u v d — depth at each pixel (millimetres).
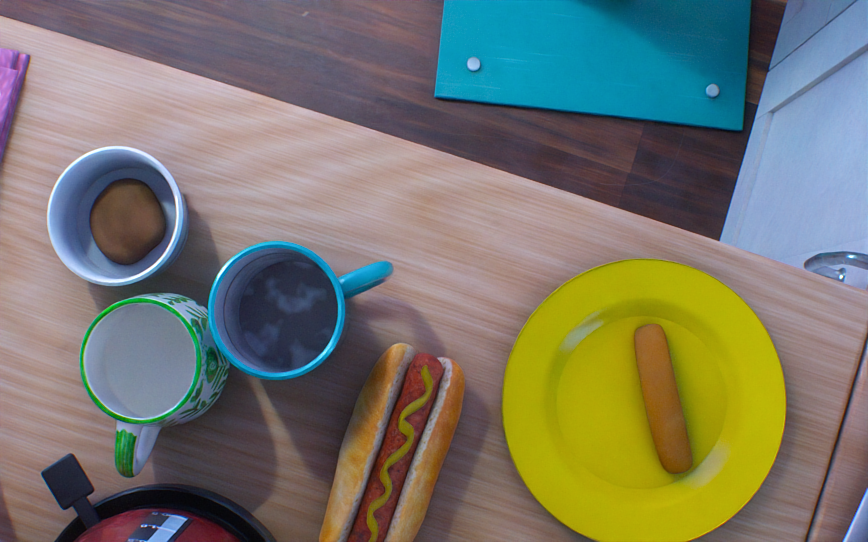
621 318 818
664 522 800
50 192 828
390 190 827
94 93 832
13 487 817
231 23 1746
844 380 820
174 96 831
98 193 823
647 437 814
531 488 799
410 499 773
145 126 830
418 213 827
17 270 825
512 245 825
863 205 1073
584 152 1735
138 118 831
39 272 825
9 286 825
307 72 1742
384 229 826
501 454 818
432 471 781
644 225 826
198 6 1747
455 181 828
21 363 822
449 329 822
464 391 820
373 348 822
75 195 812
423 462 774
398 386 781
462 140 1736
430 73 1741
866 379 820
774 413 802
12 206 828
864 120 1143
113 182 811
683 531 798
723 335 808
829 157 1229
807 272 825
